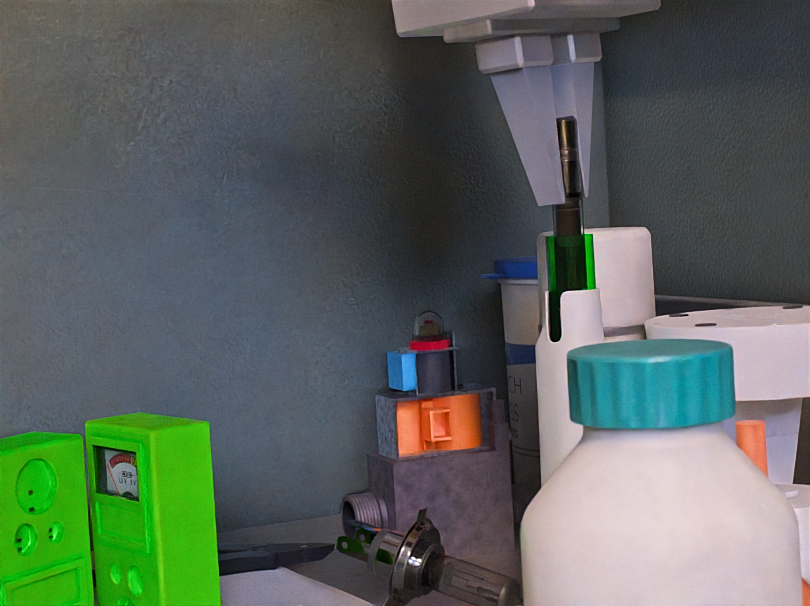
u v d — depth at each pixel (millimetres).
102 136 858
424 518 686
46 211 846
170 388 878
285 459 908
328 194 915
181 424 616
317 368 915
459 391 782
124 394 867
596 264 649
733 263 874
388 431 783
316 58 909
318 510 917
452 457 778
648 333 634
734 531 319
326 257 915
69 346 853
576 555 324
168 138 874
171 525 609
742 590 319
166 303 876
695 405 328
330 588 730
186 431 614
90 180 856
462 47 949
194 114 880
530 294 818
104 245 860
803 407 792
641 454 330
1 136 835
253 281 897
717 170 882
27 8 839
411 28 530
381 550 683
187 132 878
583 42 580
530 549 338
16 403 842
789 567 329
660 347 343
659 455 329
